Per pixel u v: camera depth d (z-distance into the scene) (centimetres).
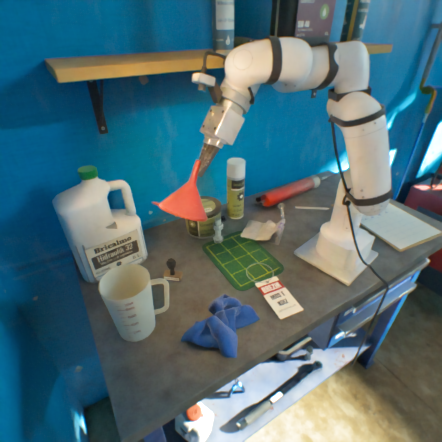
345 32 88.0
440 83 157.5
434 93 138.4
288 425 130.3
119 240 79.4
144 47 75.9
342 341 143.2
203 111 93.4
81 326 111.4
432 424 129.7
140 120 84.6
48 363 105.0
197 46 82.6
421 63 140.1
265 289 79.4
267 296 77.4
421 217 107.9
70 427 104.4
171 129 90.8
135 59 63.3
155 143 90.4
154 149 91.2
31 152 74.5
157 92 83.2
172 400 57.0
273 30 78.7
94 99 75.5
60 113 73.5
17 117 69.4
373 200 63.5
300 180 122.2
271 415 116.9
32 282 92.2
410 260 88.8
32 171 76.7
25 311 96.0
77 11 65.5
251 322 71.1
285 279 83.0
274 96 104.9
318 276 83.8
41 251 88.7
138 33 73.7
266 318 72.3
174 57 65.9
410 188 184.6
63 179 81.7
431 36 134.0
